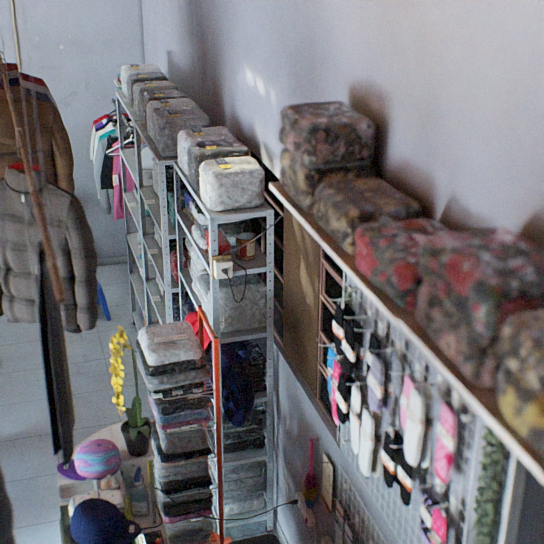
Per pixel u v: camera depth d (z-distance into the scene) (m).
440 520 2.665
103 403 6.236
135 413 3.759
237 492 4.937
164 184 4.988
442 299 2.030
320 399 4.085
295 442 4.446
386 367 2.938
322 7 3.336
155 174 5.730
